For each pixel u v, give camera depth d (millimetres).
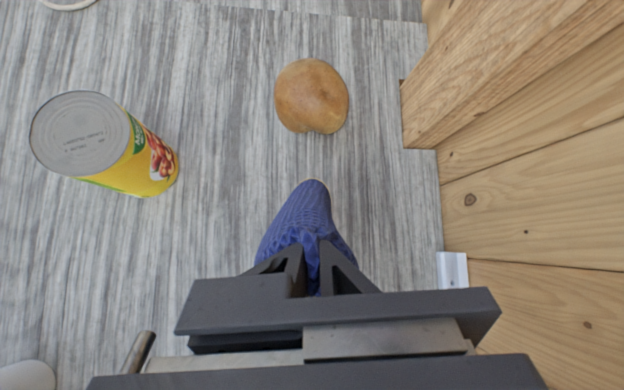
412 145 360
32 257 286
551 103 206
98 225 298
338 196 335
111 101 219
